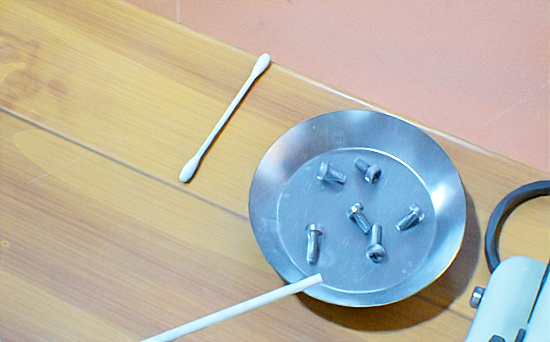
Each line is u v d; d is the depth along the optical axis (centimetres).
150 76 57.0
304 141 53.1
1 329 50.5
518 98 149.3
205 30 155.2
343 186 52.6
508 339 38.3
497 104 148.9
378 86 150.5
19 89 56.7
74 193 53.8
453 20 155.6
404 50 153.2
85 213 53.3
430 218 51.7
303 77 57.0
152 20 58.7
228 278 51.6
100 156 54.8
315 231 50.7
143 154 54.8
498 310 38.9
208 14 156.5
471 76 151.1
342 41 154.1
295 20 155.9
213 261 52.0
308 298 51.1
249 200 50.9
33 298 51.2
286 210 52.0
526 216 53.0
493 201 53.4
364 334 50.2
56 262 52.1
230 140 55.2
